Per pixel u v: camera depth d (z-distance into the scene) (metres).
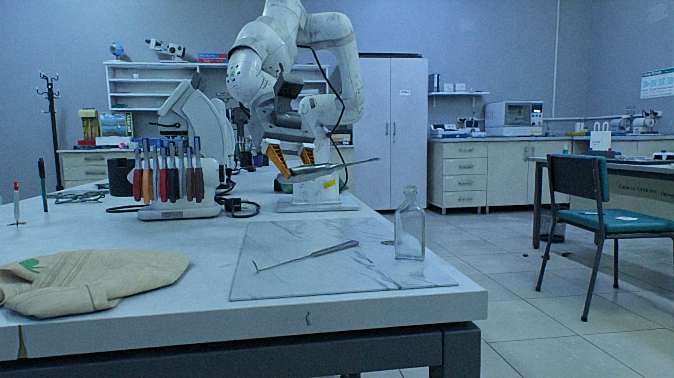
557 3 5.647
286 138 0.770
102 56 4.916
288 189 1.450
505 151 5.062
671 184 2.685
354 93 1.050
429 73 5.508
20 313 0.474
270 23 0.873
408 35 5.412
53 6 4.788
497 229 4.327
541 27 5.663
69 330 0.452
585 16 5.737
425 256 0.668
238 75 0.804
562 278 2.851
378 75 5.000
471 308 0.519
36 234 0.867
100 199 1.355
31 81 4.839
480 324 2.178
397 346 0.514
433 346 0.521
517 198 5.154
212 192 1.024
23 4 4.743
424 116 5.139
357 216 1.006
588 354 1.877
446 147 4.948
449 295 0.512
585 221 2.319
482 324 2.178
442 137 5.078
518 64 5.674
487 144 5.019
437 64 5.511
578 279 2.829
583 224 2.340
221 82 5.140
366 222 0.919
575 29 5.737
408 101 5.089
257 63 0.817
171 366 0.476
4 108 4.830
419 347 0.519
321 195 1.113
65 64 4.870
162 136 5.110
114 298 0.501
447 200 5.024
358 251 0.690
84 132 4.811
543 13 5.645
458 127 5.649
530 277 2.877
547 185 5.193
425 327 0.535
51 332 0.449
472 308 0.519
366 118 5.036
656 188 2.788
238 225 0.923
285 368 0.496
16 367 0.458
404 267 0.603
